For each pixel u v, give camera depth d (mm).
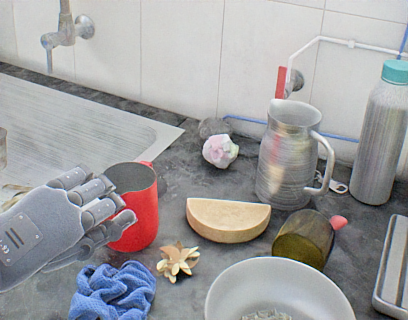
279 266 618
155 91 1122
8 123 1257
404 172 915
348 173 929
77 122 1141
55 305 617
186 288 655
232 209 768
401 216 785
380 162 804
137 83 1138
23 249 432
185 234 752
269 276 623
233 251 724
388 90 766
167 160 937
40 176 1191
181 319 609
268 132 795
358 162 836
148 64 1104
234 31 976
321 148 978
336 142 958
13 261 426
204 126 1001
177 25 1032
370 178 822
